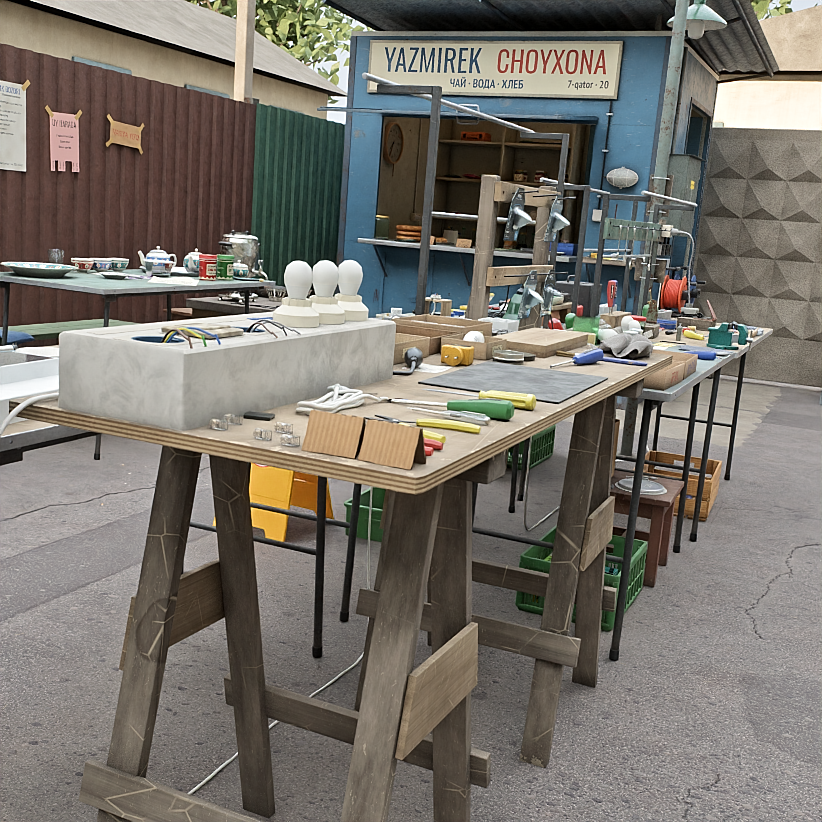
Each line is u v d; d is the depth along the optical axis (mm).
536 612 3043
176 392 1259
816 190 7948
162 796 1505
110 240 5920
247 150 7025
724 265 8300
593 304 4016
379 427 1183
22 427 1519
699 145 7795
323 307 1653
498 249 6982
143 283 4581
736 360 8380
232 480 1675
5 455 1515
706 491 4156
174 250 6478
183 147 6395
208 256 4984
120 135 5858
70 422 1323
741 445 5807
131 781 1529
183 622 1690
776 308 8185
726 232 8252
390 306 7241
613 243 6529
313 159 7824
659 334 4125
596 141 6482
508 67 6622
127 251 6066
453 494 1493
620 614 2739
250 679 1823
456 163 8724
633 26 6751
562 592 2201
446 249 6726
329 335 1568
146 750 1551
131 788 1528
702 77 7225
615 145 6437
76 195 5635
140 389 1281
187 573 1691
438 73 6822
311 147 7797
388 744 1381
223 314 5635
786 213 8060
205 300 5682
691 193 6500
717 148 8199
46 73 5310
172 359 1254
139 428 1278
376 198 7165
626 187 6446
